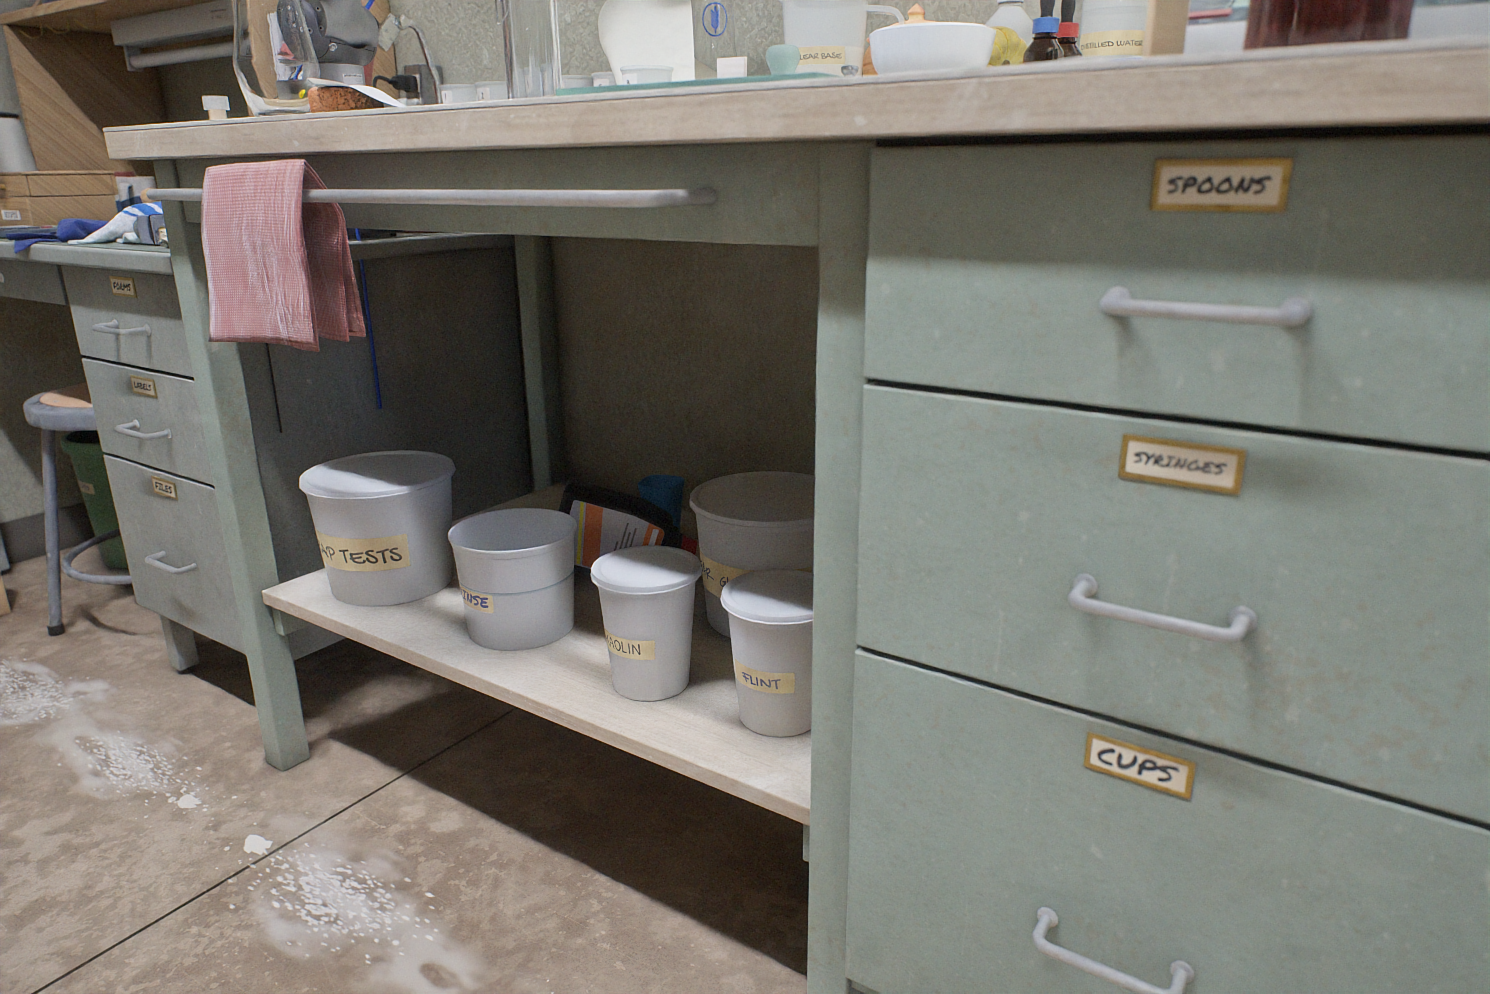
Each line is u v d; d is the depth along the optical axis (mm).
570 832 1298
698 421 1629
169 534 1526
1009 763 716
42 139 2083
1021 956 757
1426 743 557
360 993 1044
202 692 1657
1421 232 495
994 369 642
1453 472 515
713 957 1089
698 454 1648
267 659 1380
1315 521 559
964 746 734
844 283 703
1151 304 544
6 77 2054
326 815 1336
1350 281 518
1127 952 703
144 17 1893
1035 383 629
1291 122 489
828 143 681
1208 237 550
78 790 1393
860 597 751
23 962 1087
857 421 728
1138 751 656
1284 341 543
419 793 1382
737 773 933
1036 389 630
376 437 1568
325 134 916
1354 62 468
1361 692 569
